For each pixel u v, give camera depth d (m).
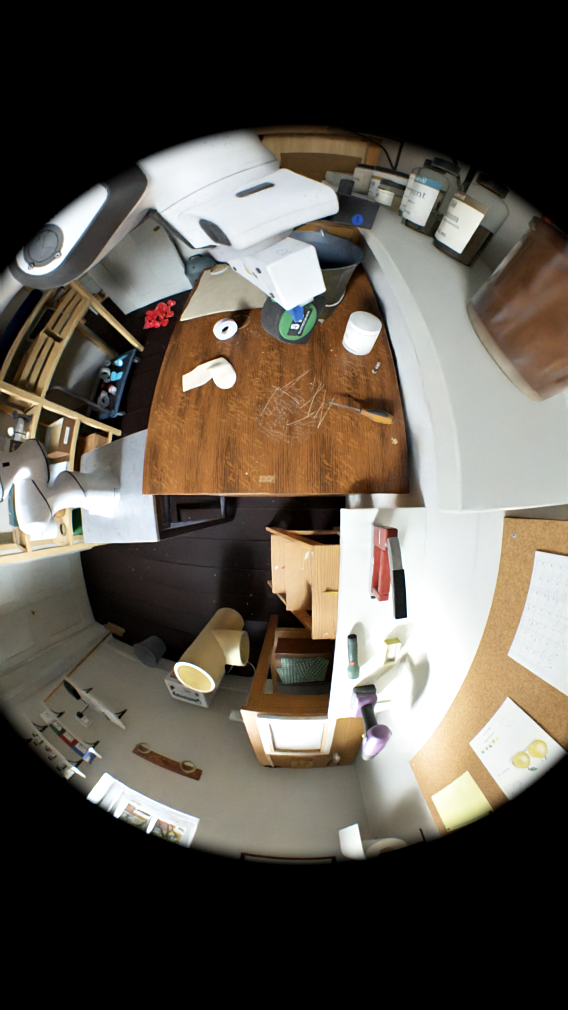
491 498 0.089
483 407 0.091
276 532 1.182
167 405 0.520
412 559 0.463
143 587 1.367
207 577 1.372
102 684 0.703
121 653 1.175
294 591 0.954
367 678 0.450
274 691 1.133
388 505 0.717
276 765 0.478
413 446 0.525
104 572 1.370
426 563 0.451
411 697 0.356
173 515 1.388
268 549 1.379
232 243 0.051
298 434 0.515
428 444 0.449
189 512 1.389
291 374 0.521
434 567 0.414
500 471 0.089
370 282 0.585
